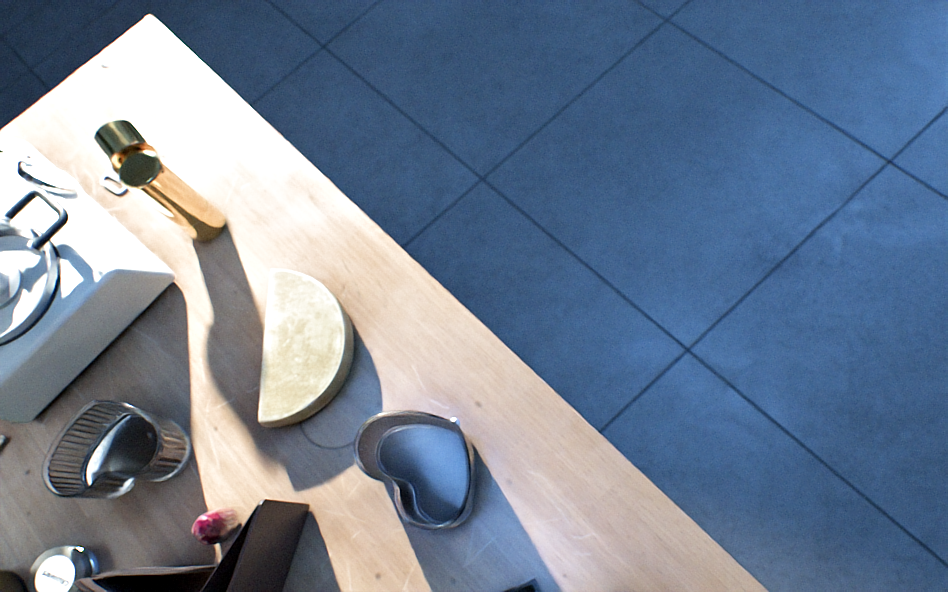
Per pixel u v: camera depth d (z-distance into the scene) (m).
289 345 0.587
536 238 1.570
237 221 0.671
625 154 1.603
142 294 0.630
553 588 0.519
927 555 1.247
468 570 0.533
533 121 1.672
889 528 1.270
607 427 1.409
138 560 0.577
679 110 1.618
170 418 0.614
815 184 1.507
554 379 1.459
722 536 1.310
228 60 1.888
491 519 0.543
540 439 0.557
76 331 0.598
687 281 1.482
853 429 1.335
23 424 0.636
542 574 0.524
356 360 0.604
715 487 1.340
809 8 1.651
